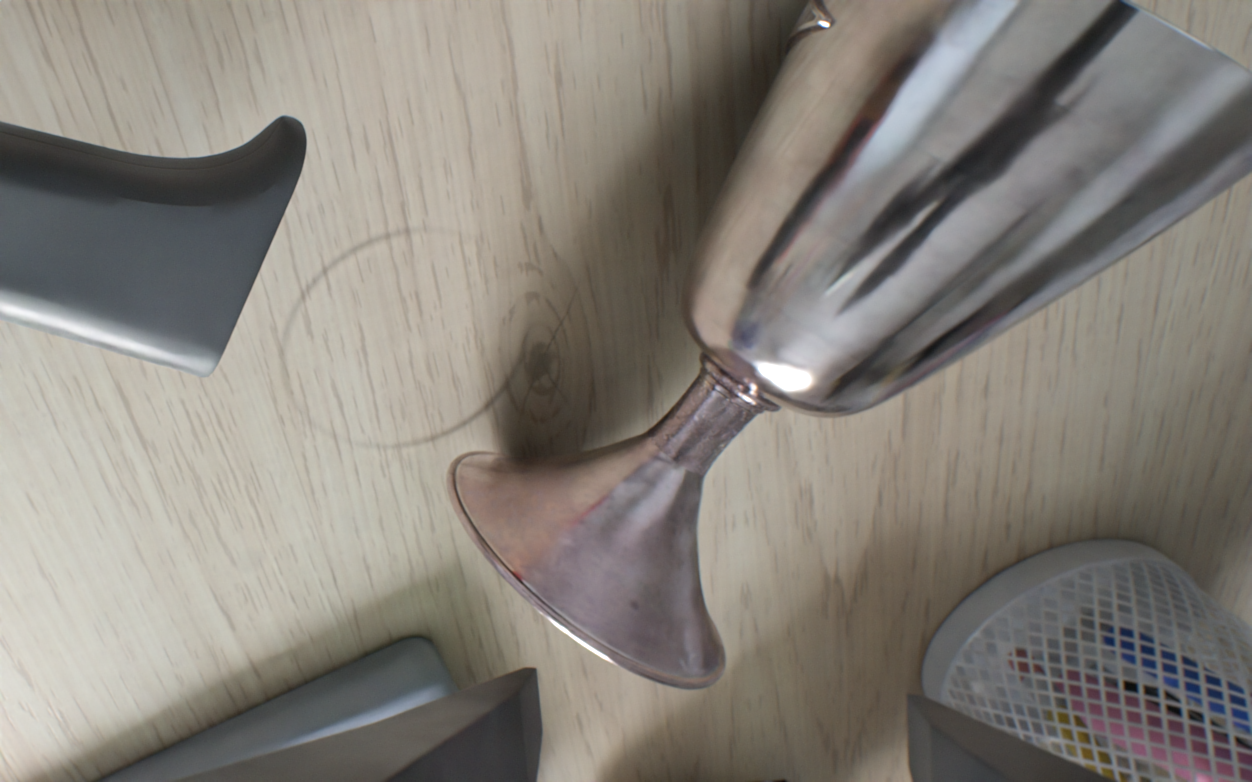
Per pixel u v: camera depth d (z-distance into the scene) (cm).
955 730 12.8
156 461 28.5
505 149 25.8
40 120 23.5
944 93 20.1
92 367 26.7
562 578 24.8
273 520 30.2
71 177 19.8
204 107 24.0
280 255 26.1
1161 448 34.9
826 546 34.6
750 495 33.0
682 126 26.4
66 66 23.0
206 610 31.4
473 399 29.3
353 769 11.2
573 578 24.8
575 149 26.1
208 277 21.1
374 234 26.3
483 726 13.3
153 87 23.6
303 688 33.3
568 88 25.3
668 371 30.0
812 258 22.0
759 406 24.7
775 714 38.4
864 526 34.5
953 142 20.1
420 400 29.0
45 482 28.2
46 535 29.0
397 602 32.6
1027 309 21.8
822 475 33.1
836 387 22.9
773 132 22.8
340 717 32.1
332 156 25.1
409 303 27.5
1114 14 18.6
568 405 30.0
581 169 26.4
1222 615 34.3
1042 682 37.0
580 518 25.5
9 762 32.9
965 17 19.8
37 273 20.4
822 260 21.9
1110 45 18.8
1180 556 37.7
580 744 37.4
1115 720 32.7
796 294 22.3
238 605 31.5
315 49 23.8
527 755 14.9
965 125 20.0
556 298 28.2
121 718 32.9
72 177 19.8
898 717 39.7
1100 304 31.5
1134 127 19.2
